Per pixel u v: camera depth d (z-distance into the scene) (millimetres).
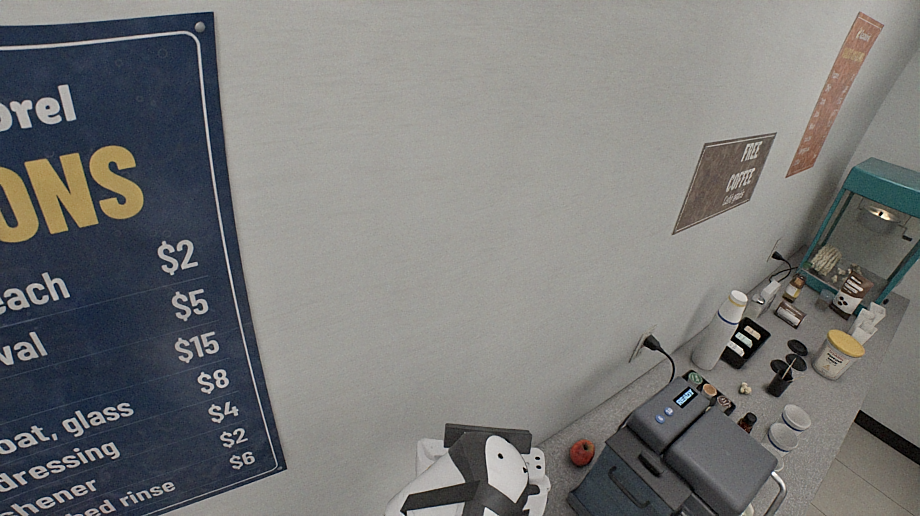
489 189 547
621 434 866
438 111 450
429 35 400
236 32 310
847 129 1665
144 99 294
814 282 1874
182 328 406
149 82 290
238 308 432
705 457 775
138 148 308
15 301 301
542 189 603
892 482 1951
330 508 738
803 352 1481
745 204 1176
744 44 735
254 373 485
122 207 322
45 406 355
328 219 443
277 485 619
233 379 473
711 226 1075
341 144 410
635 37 554
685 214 925
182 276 381
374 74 392
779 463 980
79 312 337
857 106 1583
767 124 995
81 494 426
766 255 1719
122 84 280
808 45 931
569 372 991
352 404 614
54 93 256
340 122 398
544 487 559
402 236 508
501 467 420
